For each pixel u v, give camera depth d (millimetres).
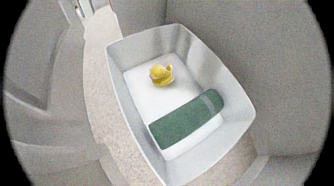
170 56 553
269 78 224
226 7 239
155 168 175
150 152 227
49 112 134
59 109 187
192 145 366
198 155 260
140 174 298
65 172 73
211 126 403
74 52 390
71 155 124
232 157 339
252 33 215
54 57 202
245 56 294
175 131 285
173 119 302
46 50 139
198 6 349
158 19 630
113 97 431
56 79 204
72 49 367
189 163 239
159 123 300
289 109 152
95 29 696
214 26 353
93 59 523
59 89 214
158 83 417
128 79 473
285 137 162
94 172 171
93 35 648
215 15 309
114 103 419
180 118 303
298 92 106
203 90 475
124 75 481
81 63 469
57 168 55
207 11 329
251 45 245
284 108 176
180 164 261
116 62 401
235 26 263
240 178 273
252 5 145
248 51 270
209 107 323
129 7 432
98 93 431
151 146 278
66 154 109
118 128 375
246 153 341
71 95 289
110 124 377
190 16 439
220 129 355
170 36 449
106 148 316
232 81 295
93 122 369
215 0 255
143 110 416
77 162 128
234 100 317
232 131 265
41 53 111
